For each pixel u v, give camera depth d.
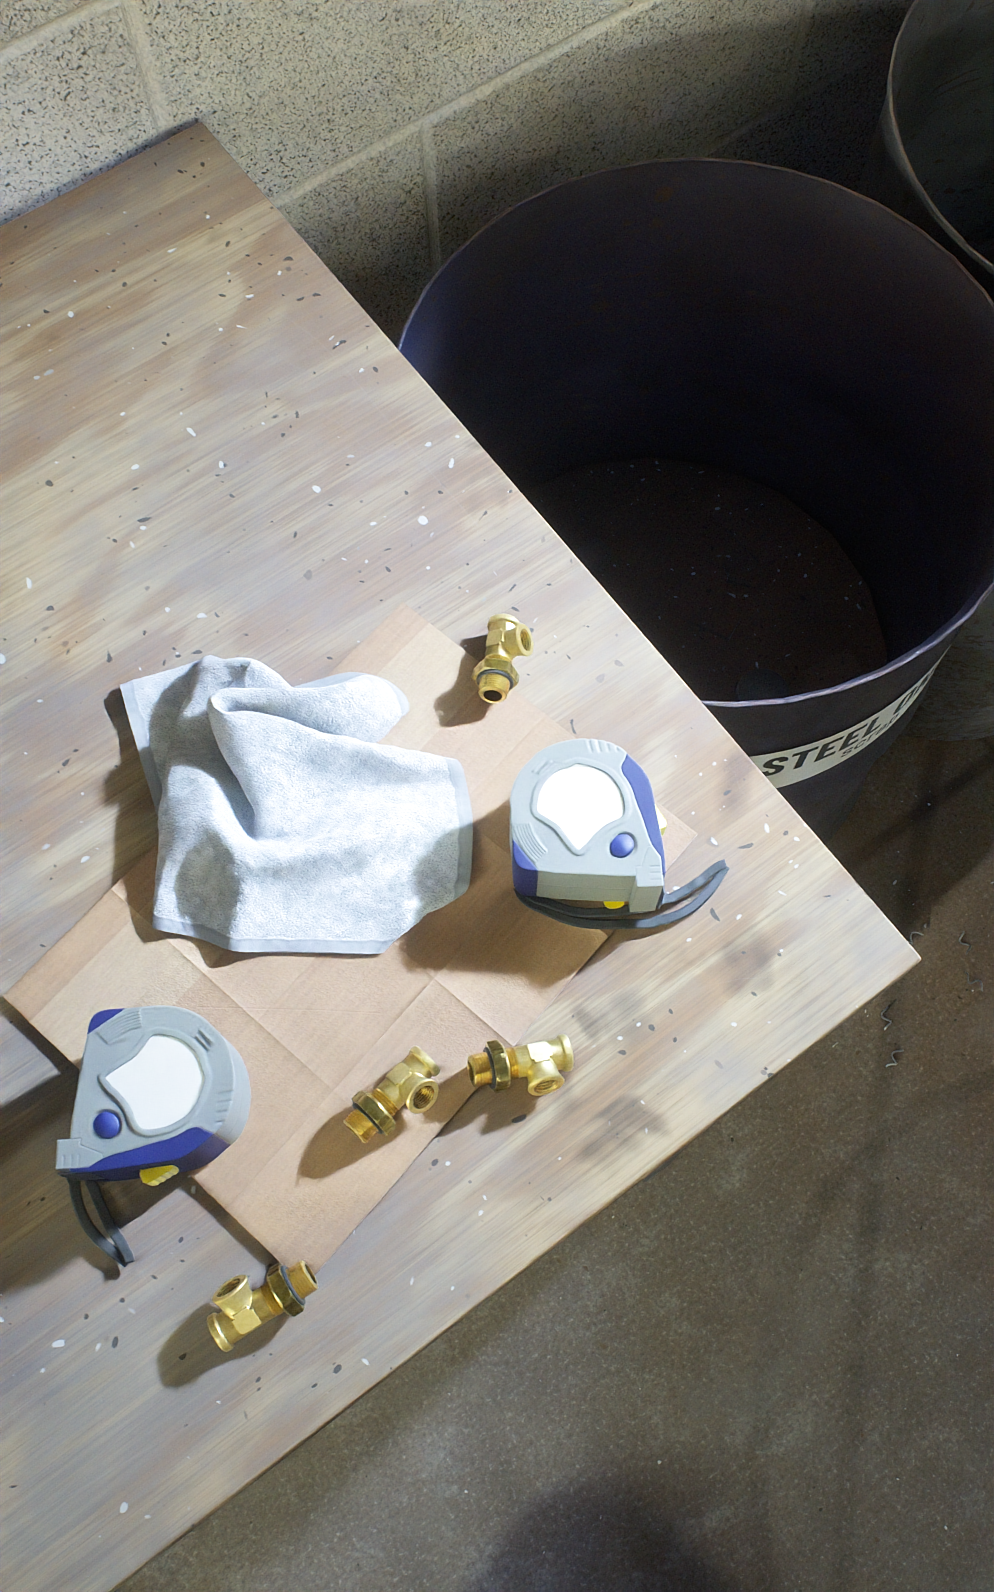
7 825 0.739
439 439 0.828
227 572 0.794
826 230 1.127
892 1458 1.438
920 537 1.271
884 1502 1.423
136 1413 0.638
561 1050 0.682
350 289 1.157
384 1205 0.672
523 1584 1.394
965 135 1.420
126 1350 0.648
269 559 0.798
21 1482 0.628
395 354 0.849
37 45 0.817
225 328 0.855
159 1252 0.663
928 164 1.431
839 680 1.357
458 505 0.811
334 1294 0.657
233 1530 1.408
